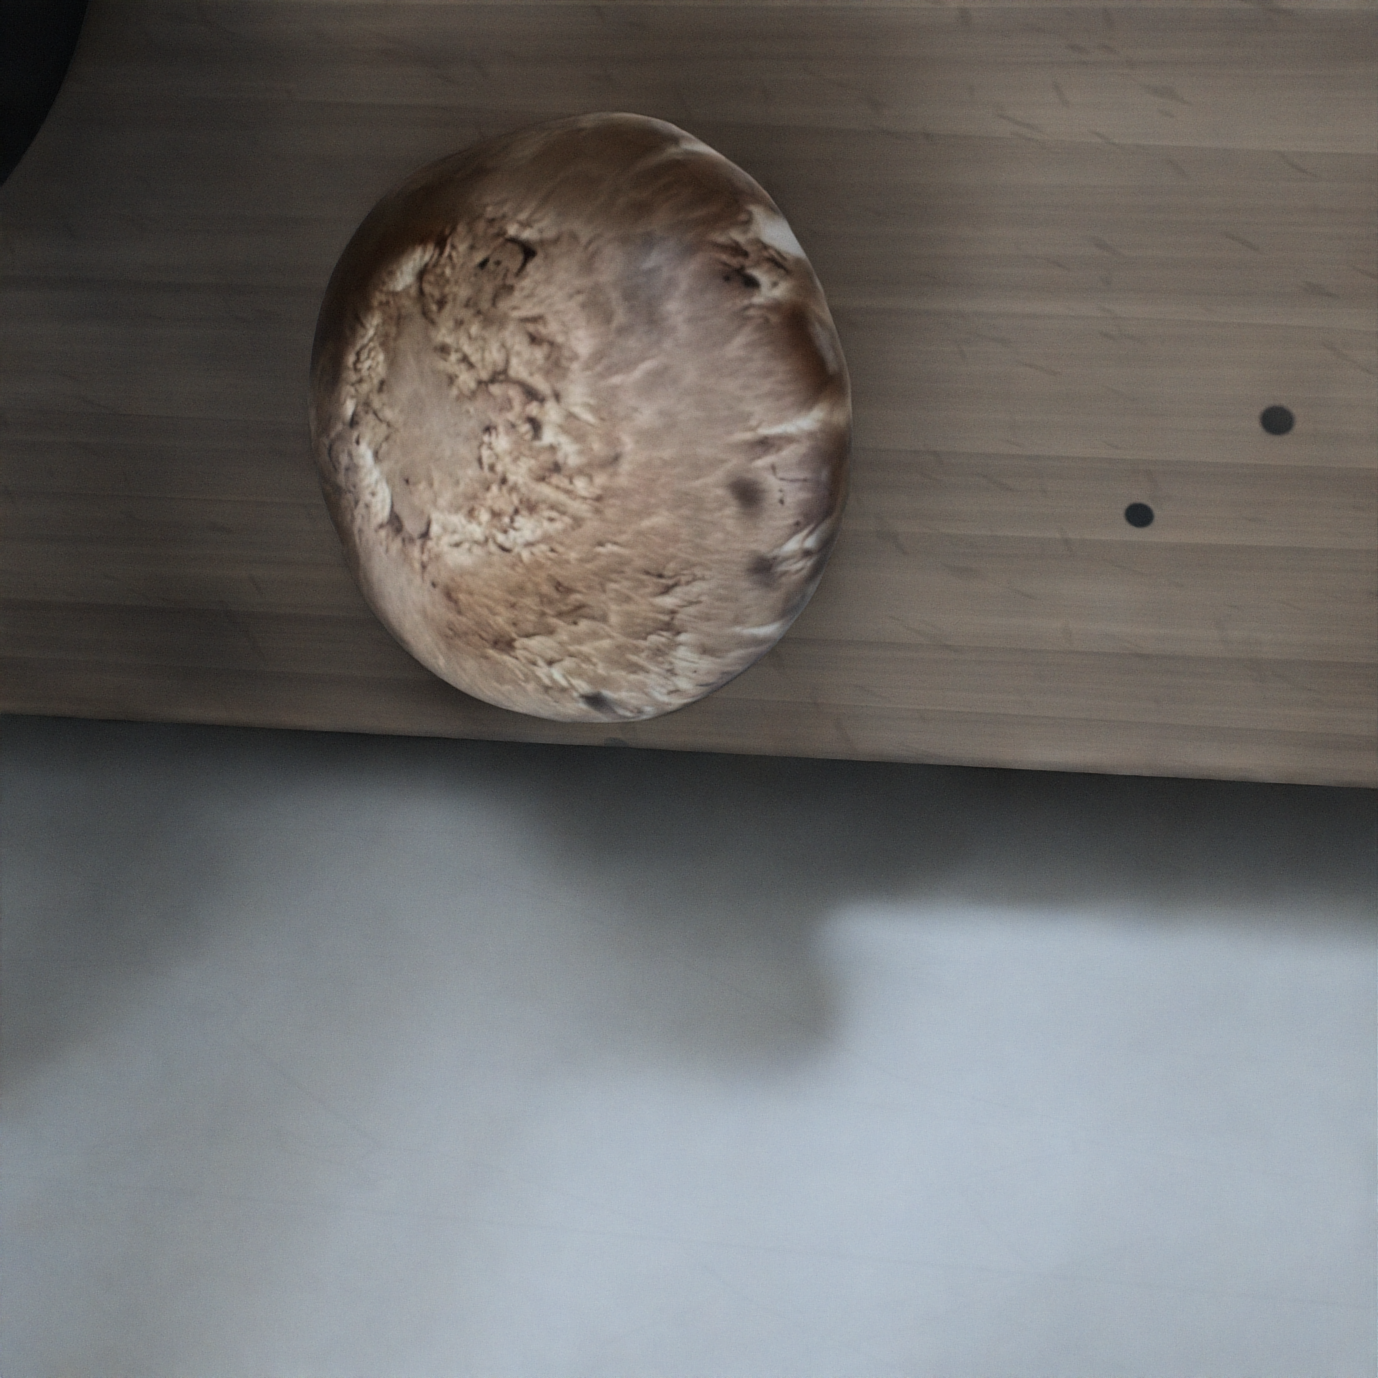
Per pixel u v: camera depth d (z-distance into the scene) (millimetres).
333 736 323
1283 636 257
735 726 275
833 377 223
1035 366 248
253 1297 255
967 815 302
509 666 234
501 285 222
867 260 246
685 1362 245
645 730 277
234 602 279
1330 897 286
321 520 272
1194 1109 264
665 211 221
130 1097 277
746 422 219
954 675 267
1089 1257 250
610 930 291
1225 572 255
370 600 239
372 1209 262
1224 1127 262
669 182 223
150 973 292
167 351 266
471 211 226
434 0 242
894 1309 247
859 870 296
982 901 290
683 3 238
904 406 253
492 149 232
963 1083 269
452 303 224
